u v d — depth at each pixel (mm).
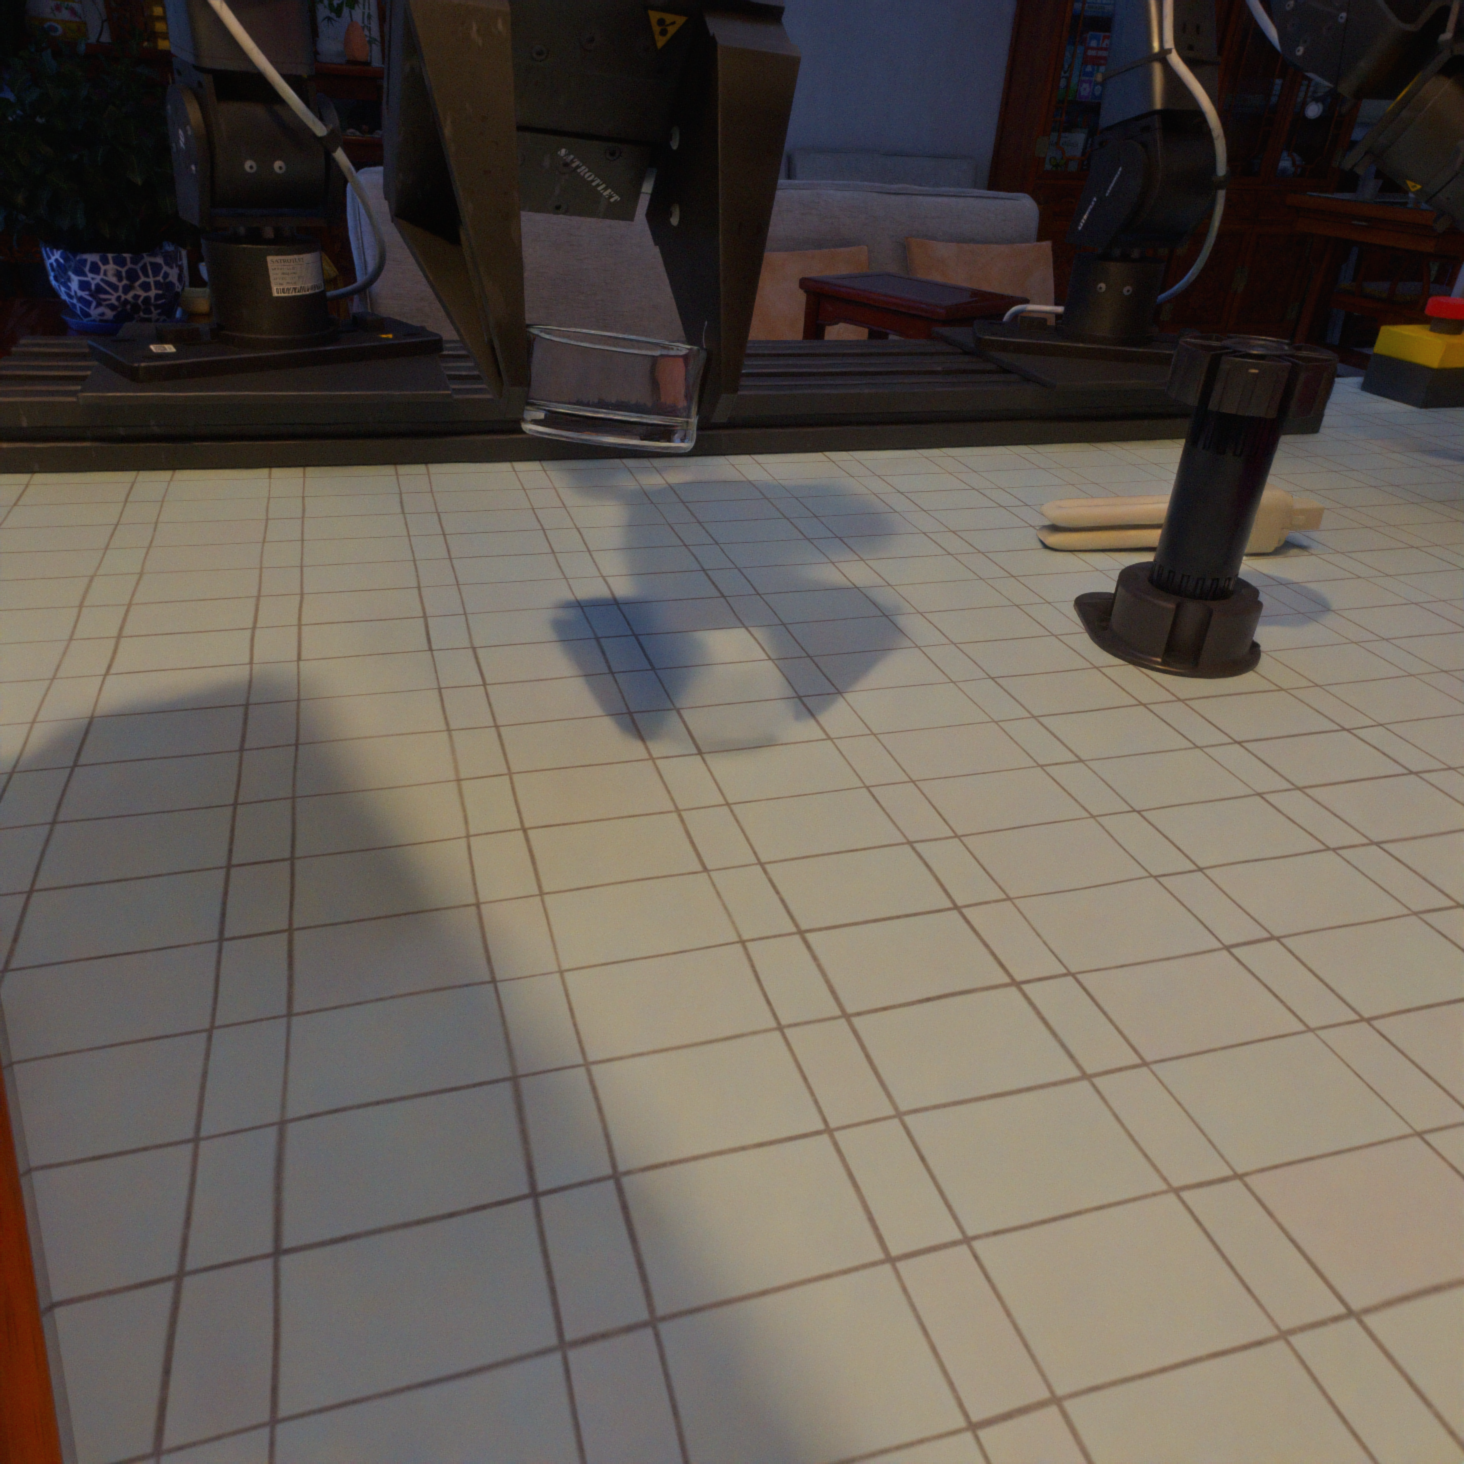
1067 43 5400
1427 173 626
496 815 366
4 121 2058
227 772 379
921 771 405
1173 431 829
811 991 303
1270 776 417
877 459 748
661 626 500
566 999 295
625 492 659
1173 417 825
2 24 3835
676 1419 205
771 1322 222
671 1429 204
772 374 780
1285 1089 283
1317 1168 263
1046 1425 209
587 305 2754
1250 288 6087
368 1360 212
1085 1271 236
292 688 432
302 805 365
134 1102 260
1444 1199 258
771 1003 298
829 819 375
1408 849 380
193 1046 275
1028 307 951
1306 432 865
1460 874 369
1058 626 525
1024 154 5463
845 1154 258
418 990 295
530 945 313
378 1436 200
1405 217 4447
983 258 2916
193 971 297
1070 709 454
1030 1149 262
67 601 487
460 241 332
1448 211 637
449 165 288
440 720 417
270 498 614
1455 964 330
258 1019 284
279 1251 230
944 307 1766
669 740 414
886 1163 256
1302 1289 236
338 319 705
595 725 421
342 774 382
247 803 364
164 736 397
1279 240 6000
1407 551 643
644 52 325
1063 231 5621
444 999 293
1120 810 390
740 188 316
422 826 359
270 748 394
